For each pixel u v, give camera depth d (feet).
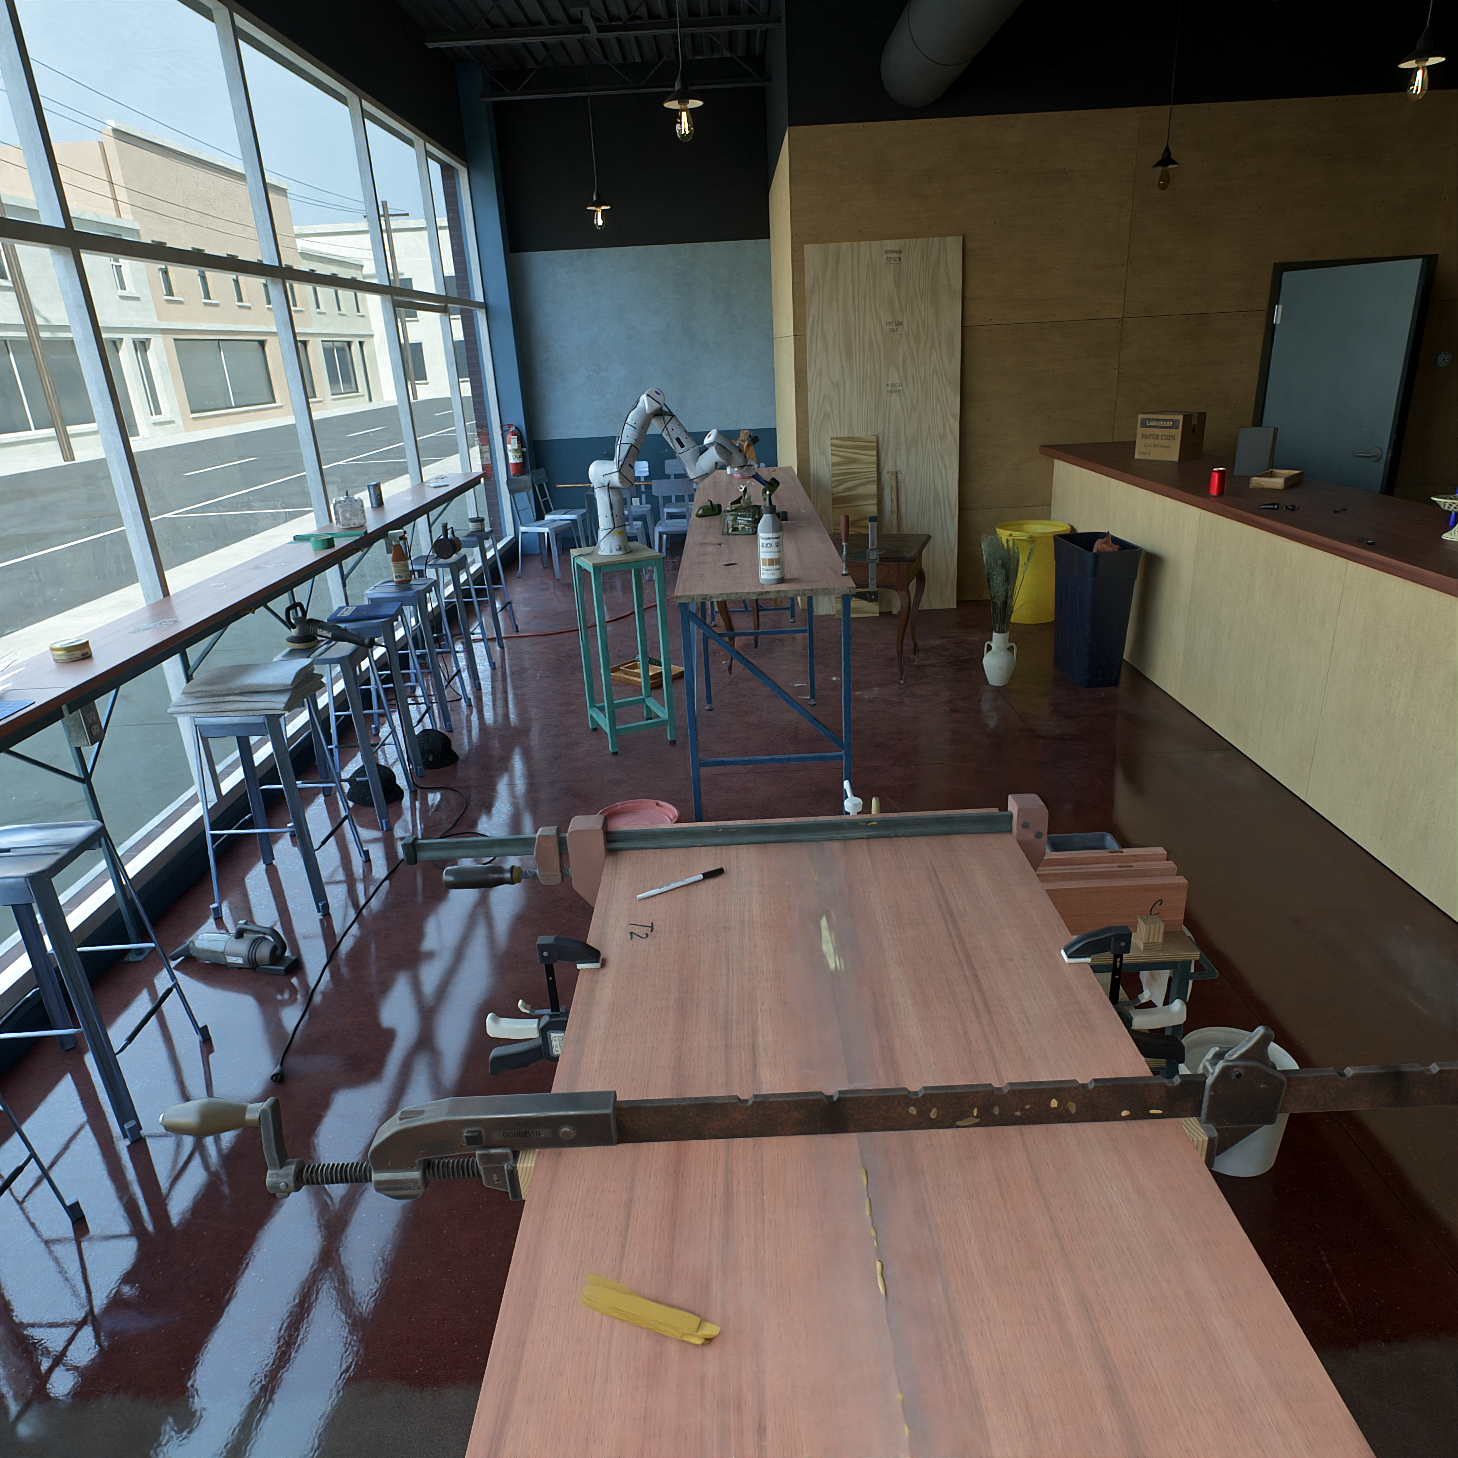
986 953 4.395
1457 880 10.417
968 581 23.843
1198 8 19.688
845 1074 3.717
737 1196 3.210
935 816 5.415
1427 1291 6.565
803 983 4.257
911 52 17.479
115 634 10.634
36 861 7.969
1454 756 10.371
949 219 21.007
